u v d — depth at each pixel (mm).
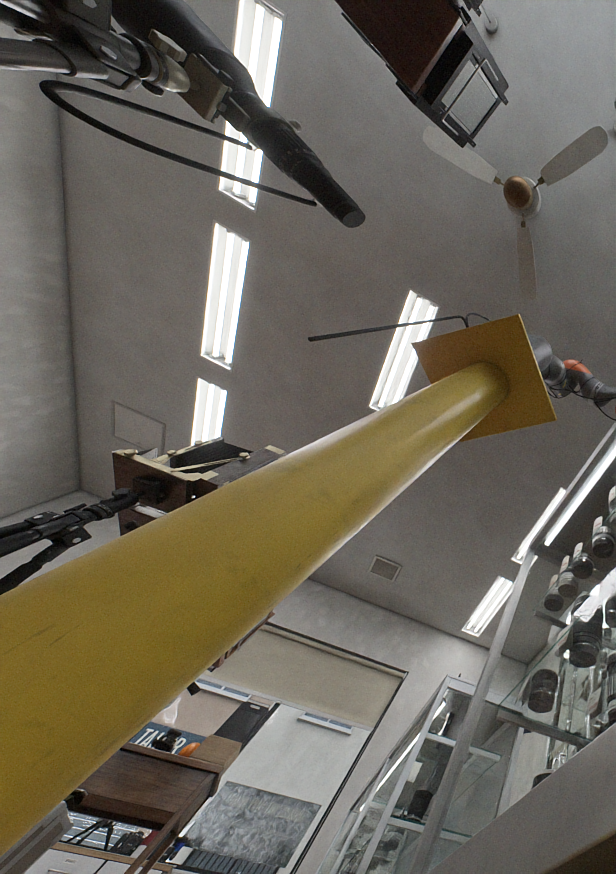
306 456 352
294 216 2168
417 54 682
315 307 2404
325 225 2185
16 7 409
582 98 1888
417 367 2572
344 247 2236
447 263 2261
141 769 1425
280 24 1822
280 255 2267
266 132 647
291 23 1790
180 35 583
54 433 2762
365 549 3385
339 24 1787
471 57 737
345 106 1929
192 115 1965
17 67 387
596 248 2201
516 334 789
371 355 2541
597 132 1788
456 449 2868
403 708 3182
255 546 267
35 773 163
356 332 470
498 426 891
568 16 1753
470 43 703
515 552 3345
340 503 341
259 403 2734
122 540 233
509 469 2939
